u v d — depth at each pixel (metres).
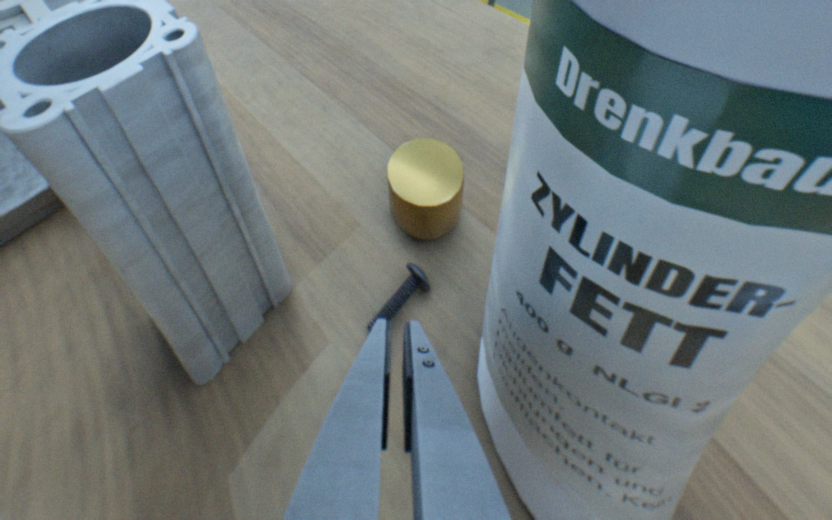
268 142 0.282
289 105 0.305
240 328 0.195
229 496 0.175
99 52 0.148
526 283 0.108
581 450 0.126
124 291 0.221
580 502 0.141
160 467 0.182
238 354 0.199
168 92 0.130
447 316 0.206
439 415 0.124
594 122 0.071
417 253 0.227
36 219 0.248
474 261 0.223
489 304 0.146
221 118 0.145
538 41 0.080
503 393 0.147
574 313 0.098
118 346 0.206
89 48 0.146
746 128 0.057
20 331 0.217
